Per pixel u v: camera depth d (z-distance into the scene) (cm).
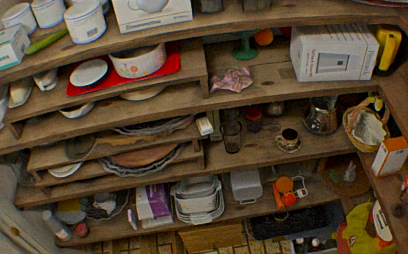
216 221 186.3
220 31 92.9
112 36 89.5
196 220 177.9
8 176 136.6
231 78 121.0
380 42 114.0
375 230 167.8
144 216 174.3
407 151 133.3
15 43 82.4
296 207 190.7
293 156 151.3
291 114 164.9
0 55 81.1
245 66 122.0
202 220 177.9
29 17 91.6
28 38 90.5
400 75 126.1
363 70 119.6
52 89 107.3
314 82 122.1
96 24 85.8
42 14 91.1
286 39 137.3
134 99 115.5
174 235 221.6
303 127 160.4
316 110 148.0
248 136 157.4
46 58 85.9
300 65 115.8
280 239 232.3
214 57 130.4
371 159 150.6
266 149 153.3
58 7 93.3
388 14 96.4
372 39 111.5
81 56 87.9
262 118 163.4
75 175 133.5
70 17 80.3
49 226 163.8
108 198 177.1
